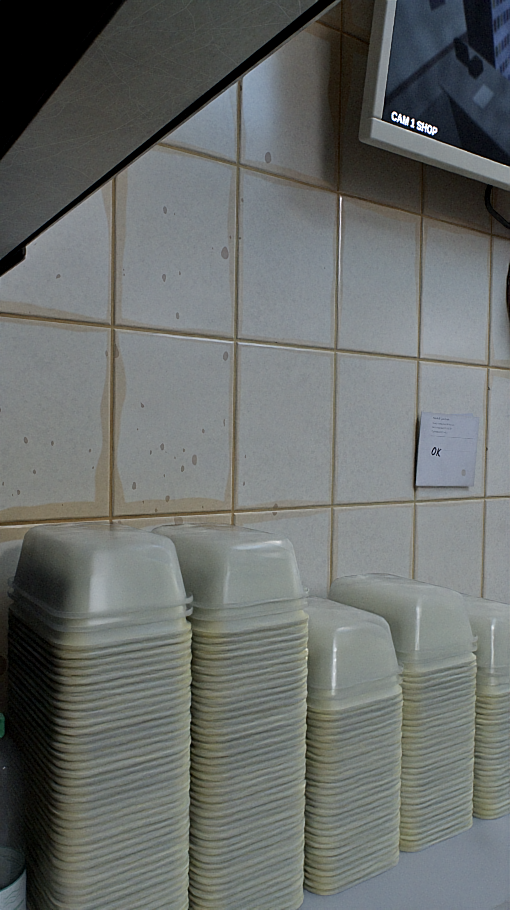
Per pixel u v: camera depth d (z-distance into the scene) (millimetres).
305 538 887
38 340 692
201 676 593
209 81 262
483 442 1073
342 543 922
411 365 980
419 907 649
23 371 685
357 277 919
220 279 804
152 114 290
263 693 613
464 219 1030
